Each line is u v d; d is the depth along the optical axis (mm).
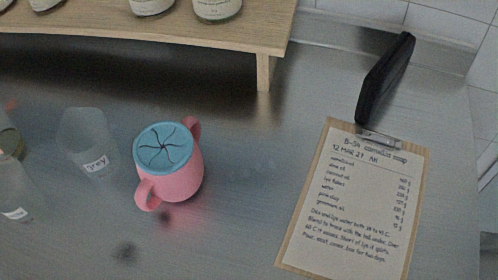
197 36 519
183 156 427
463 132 532
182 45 655
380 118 552
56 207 495
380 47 605
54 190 510
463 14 512
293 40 646
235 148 535
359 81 593
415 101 568
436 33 562
